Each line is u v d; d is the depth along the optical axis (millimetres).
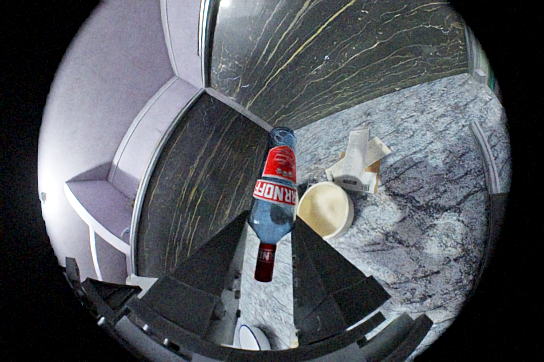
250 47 215
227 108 525
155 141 761
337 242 165
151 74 457
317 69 232
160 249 248
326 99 323
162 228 287
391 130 152
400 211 93
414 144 97
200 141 446
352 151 237
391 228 94
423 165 75
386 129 165
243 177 563
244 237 63
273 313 124
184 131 398
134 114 516
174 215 340
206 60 264
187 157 407
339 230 129
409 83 95
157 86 657
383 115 178
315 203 250
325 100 329
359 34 86
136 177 585
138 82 356
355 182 198
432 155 60
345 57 158
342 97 281
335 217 191
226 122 523
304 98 364
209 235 424
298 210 224
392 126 151
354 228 154
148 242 217
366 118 228
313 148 393
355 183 197
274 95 405
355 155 224
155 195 295
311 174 341
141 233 205
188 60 615
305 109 417
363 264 97
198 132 440
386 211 116
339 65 188
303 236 59
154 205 284
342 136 292
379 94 189
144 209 246
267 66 277
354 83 213
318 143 380
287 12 96
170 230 311
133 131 553
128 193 487
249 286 252
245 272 320
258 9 94
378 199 139
